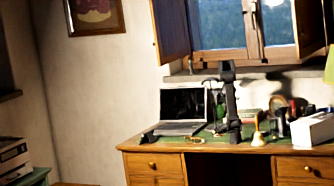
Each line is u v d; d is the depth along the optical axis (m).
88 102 5.032
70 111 5.129
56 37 5.035
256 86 4.382
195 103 4.342
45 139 5.194
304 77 4.189
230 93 3.774
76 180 5.252
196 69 4.749
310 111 3.941
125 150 4.112
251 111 4.269
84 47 4.938
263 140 3.747
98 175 5.142
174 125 4.339
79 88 5.042
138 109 4.842
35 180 4.403
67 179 5.292
